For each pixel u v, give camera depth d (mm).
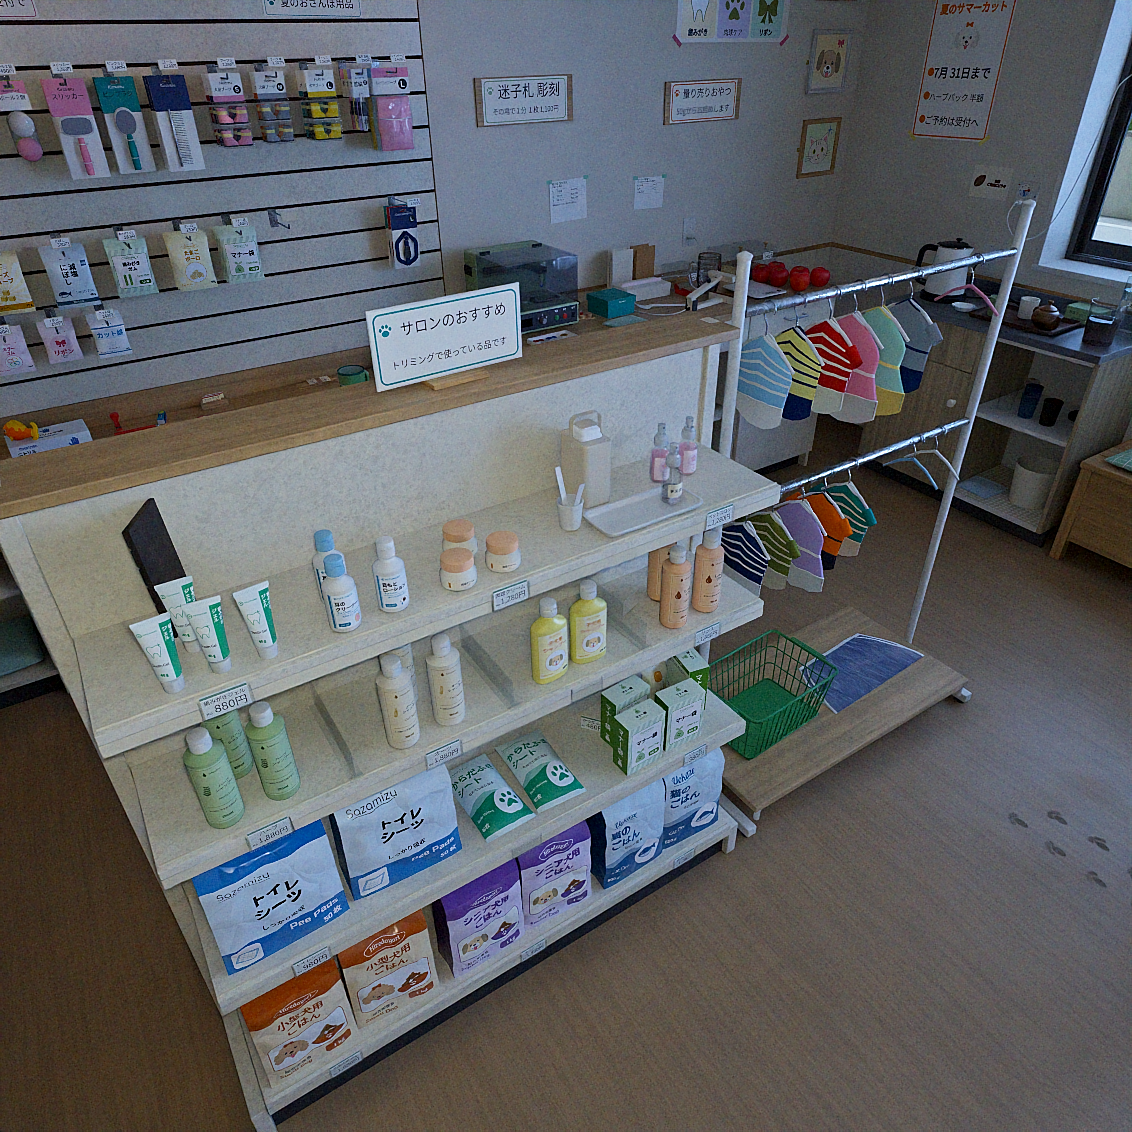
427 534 1343
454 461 1337
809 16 3391
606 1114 1564
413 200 2632
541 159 3034
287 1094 1494
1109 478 2919
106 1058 1663
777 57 3397
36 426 2334
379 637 1126
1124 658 2669
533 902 1713
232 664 1070
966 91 3294
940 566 3141
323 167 2634
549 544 1311
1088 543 3056
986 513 3398
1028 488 3261
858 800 2193
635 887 1863
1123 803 2172
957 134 3377
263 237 2616
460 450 1334
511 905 1662
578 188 3169
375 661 1439
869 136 3719
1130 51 2937
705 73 3246
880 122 3652
